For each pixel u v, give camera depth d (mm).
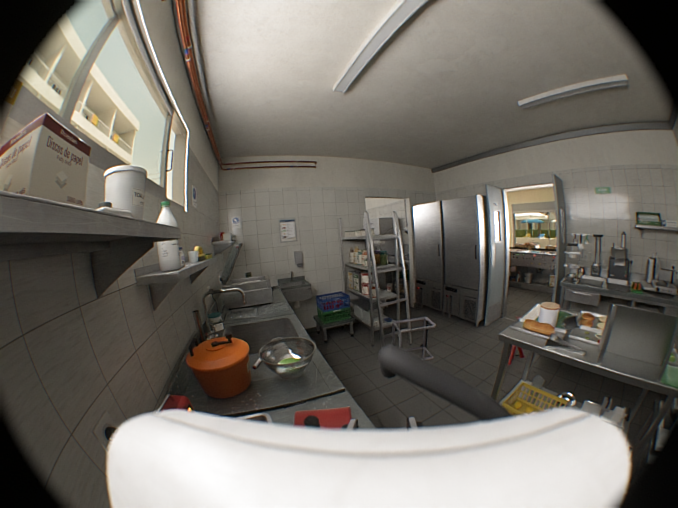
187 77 866
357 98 1634
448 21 640
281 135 2263
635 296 721
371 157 3323
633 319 310
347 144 2740
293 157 2978
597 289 1165
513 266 4363
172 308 847
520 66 820
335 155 3146
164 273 593
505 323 2751
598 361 441
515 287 4359
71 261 238
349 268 3477
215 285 2002
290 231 3069
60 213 87
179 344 839
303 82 1340
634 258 928
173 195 1144
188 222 1258
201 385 681
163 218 622
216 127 1765
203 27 564
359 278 3072
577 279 1461
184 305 1025
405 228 4749
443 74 1190
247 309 1851
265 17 634
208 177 1953
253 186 2812
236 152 2510
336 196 3287
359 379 2088
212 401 662
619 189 1007
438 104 1661
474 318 2781
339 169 3265
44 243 149
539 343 777
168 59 533
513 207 5890
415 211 3743
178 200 1163
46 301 147
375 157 3328
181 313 956
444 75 1201
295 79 1287
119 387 321
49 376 105
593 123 1005
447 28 701
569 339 700
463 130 2166
